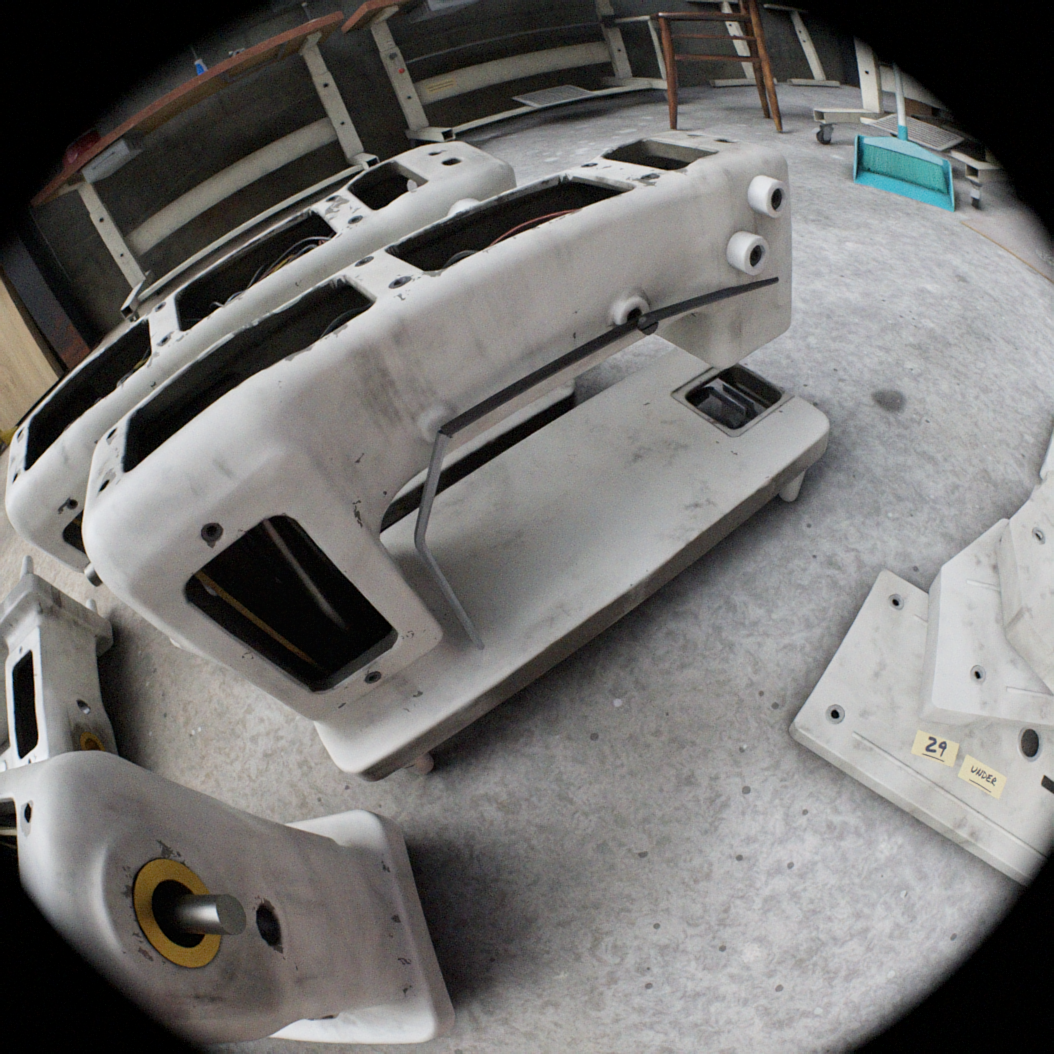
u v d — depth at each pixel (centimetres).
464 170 31.4
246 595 34.6
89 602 61.4
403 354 23.1
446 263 28.4
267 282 30.2
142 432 24.8
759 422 43.4
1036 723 24.4
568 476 44.8
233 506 21.0
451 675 36.7
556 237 23.2
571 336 27.4
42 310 145.1
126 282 173.3
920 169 83.7
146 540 19.6
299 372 21.0
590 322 27.4
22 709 42.9
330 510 24.1
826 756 33.8
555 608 38.2
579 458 45.7
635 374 50.4
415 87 157.1
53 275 144.9
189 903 11.9
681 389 48.1
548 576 39.8
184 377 24.5
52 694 41.8
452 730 37.2
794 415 42.9
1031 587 25.1
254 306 30.5
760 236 27.0
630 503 41.8
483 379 26.3
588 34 172.2
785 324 36.8
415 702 36.2
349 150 165.4
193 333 29.4
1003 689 27.0
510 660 36.7
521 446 48.2
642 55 188.1
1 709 51.7
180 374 24.3
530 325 25.7
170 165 147.1
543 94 162.1
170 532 19.9
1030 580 25.4
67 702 43.4
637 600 39.6
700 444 43.5
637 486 42.5
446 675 36.6
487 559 42.0
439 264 29.1
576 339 27.7
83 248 148.8
